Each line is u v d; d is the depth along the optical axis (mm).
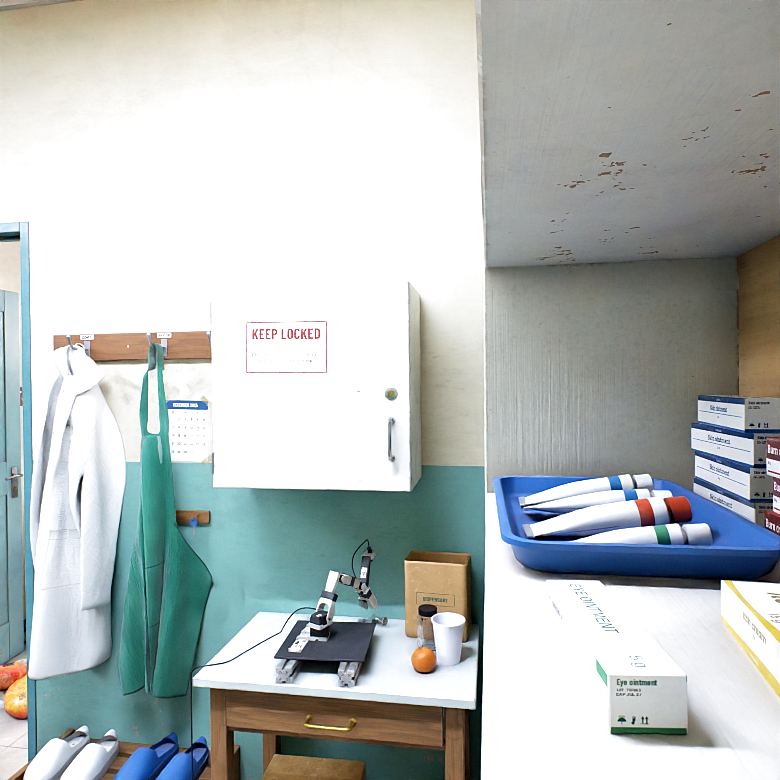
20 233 2039
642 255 624
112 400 1990
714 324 643
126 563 1988
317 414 1604
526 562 395
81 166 2001
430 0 1797
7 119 2047
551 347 672
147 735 1981
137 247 1969
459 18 1783
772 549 361
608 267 661
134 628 1882
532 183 395
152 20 1952
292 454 1617
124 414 1983
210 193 1924
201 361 1935
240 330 1639
